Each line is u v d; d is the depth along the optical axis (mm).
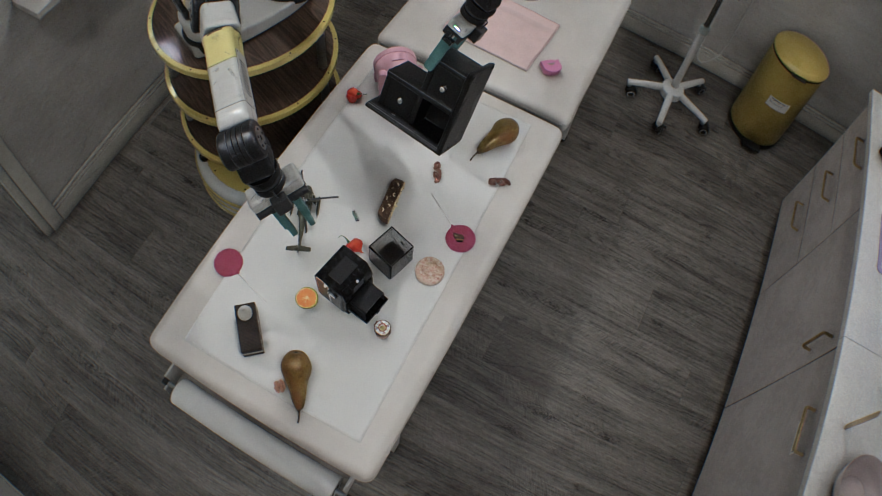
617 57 3017
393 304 1595
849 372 1426
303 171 1746
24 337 2137
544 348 2325
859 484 1282
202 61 1674
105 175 2495
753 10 2640
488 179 1781
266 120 1874
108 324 2208
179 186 2501
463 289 1629
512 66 1979
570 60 2014
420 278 1618
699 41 2510
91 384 2095
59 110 2104
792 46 2428
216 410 1578
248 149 1069
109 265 2316
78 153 2320
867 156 1782
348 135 1810
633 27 3084
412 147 1809
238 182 2302
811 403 1519
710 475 1944
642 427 2210
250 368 1486
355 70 1922
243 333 1483
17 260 2278
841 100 2724
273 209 1214
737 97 2870
